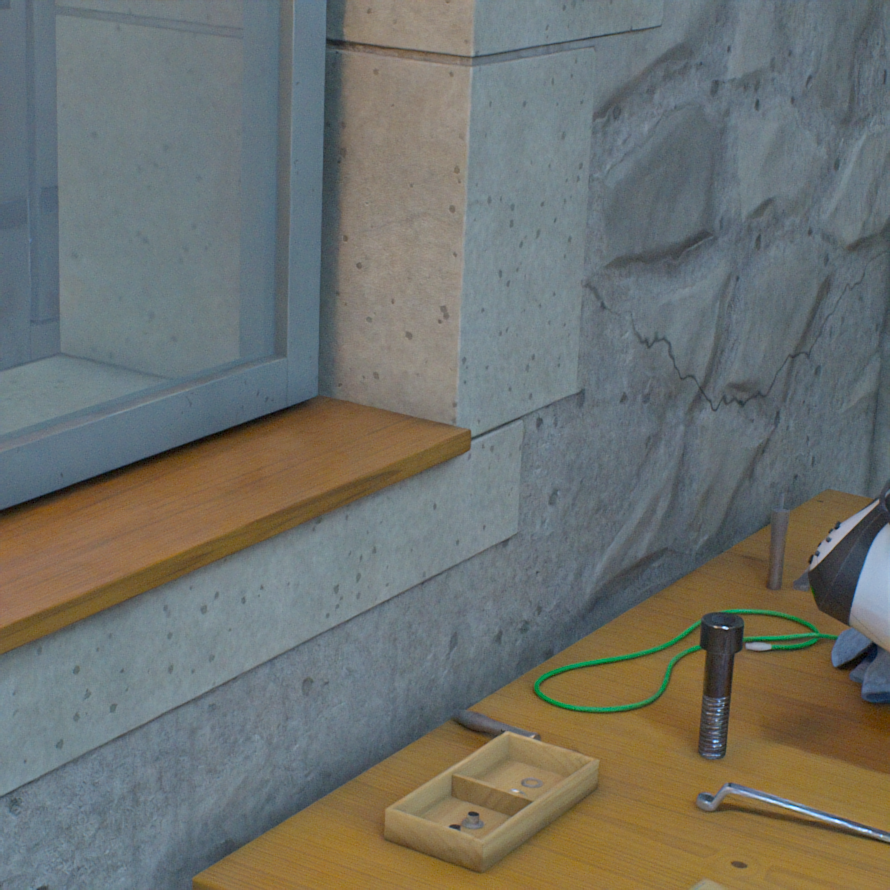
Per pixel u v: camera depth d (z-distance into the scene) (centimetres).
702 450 256.1
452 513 209.1
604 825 191.3
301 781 196.9
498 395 212.4
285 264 203.0
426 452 199.9
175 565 171.4
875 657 227.5
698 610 241.0
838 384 288.5
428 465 200.7
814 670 226.2
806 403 280.4
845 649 226.4
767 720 213.8
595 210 222.2
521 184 208.1
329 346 213.0
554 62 208.8
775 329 267.2
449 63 198.2
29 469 178.1
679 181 237.0
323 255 210.8
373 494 196.5
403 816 185.4
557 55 209.0
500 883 180.7
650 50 225.4
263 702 189.2
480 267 204.8
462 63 197.5
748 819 193.5
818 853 187.9
